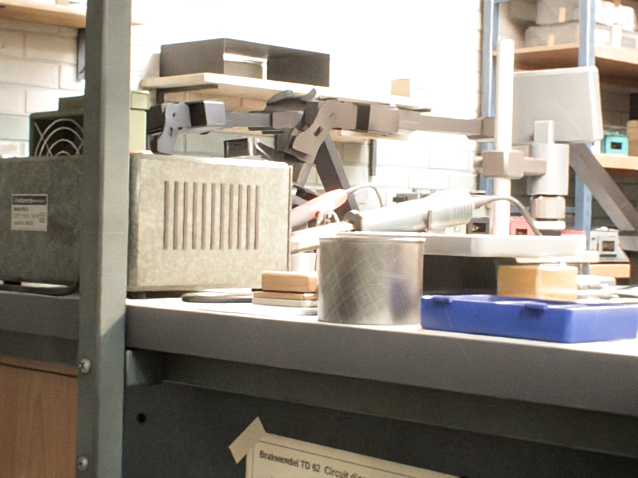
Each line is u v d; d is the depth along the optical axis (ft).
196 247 3.978
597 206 18.319
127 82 3.634
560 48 15.525
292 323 3.195
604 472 2.772
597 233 15.562
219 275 4.045
